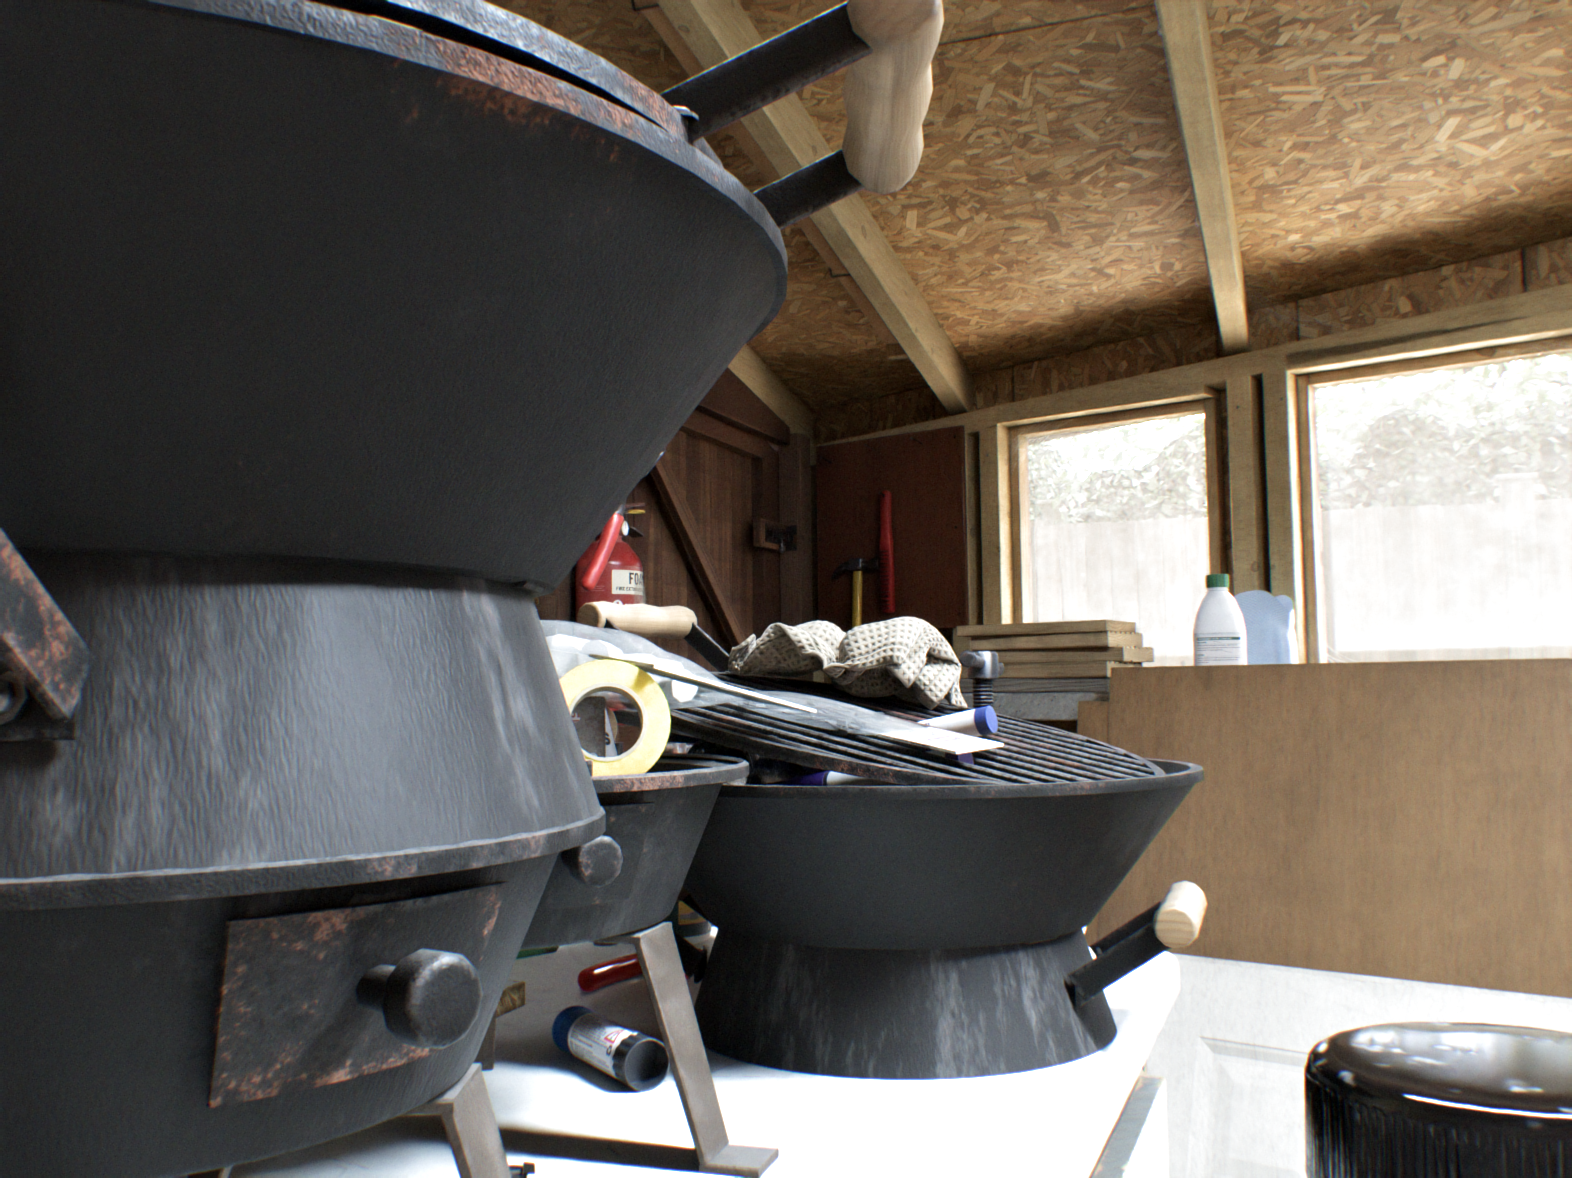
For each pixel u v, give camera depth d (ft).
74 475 0.885
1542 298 7.806
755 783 2.640
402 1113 1.114
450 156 0.877
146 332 0.851
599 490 1.205
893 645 2.904
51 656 0.848
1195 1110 6.851
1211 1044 6.919
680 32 6.070
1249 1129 6.672
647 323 1.088
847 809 2.259
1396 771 6.948
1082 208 7.962
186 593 0.950
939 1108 2.198
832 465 10.768
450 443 1.005
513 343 0.990
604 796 1.817
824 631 3.093
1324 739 7.200
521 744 1.122
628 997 3.023
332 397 0.926
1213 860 7.405
